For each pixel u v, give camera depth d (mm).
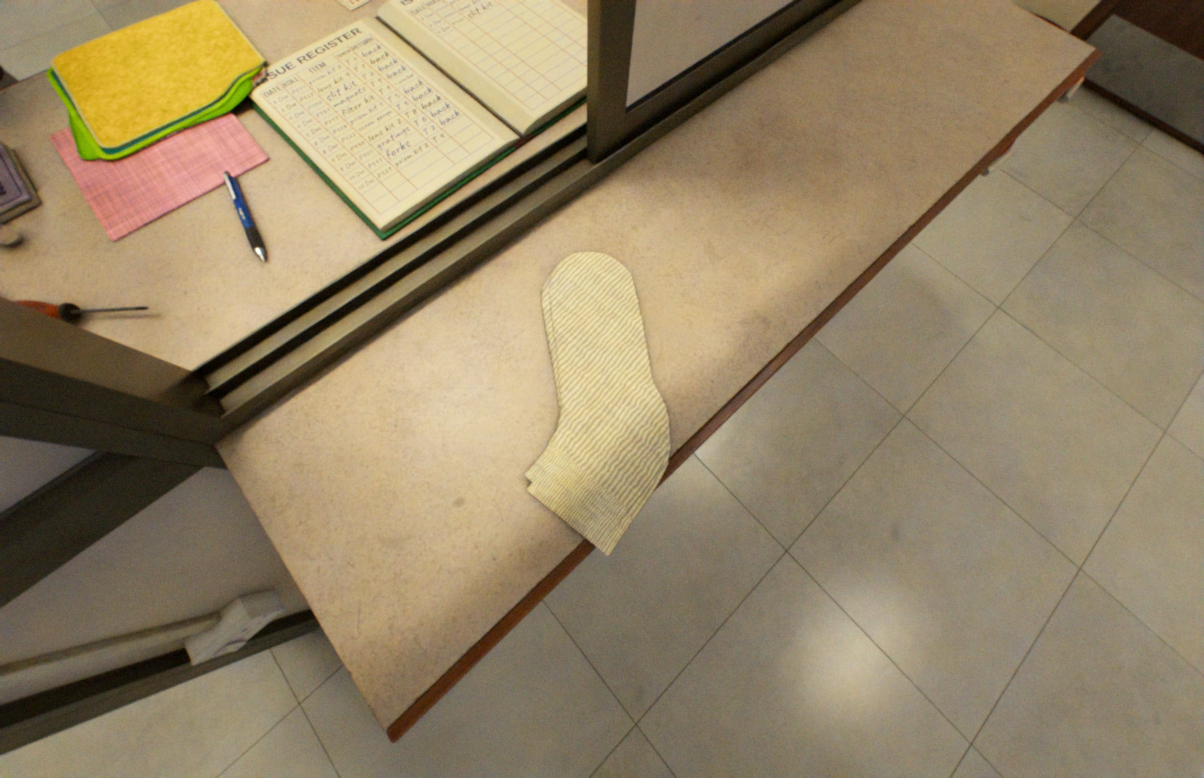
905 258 1560
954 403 1367
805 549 1203
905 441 1319
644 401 401
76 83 527
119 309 415
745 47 528
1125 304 1513
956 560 1202
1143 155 1771
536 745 1032
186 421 346
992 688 1096
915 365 1410
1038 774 1036
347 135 501
